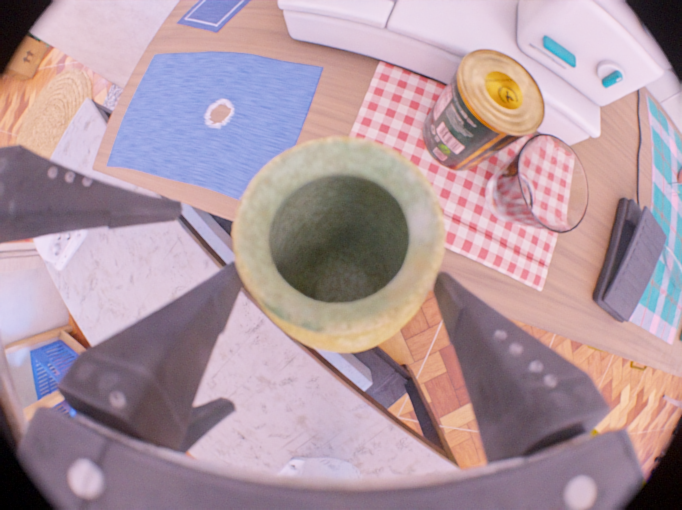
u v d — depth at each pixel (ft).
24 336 2.518
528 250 1.012
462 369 0.253
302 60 1.002
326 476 1.421
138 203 0.261
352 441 1.563
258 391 1.561
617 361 3.461
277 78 1.005
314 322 0.267
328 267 0.701
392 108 1.001
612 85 0.503
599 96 0.634
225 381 1.564
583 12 0.366
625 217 0.914
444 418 3.571
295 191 0.372
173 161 1.031
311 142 0.324
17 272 2.326
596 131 0.713
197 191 1.037
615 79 0.471
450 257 1.025
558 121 0.804
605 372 3.477
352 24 0.785
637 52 0.337
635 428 3.517
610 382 3.483
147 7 1.392
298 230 0.522
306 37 0.924
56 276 1.578
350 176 0.363
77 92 3.444
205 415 0.260
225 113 1.020
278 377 1.553
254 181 0.311
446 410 3.564
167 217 0.302
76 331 3.688
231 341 1.550
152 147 1.028
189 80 1.012
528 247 1.012
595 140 0.976
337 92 1.006
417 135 1.004
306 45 0.998
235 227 0.297
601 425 3.529
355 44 0.896
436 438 1.935
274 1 0.987
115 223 0.256
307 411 1.559
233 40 1.002
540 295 1.022
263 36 0.999
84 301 1.575
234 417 1.576
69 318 3.682
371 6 0.715
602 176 0.984
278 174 0.323
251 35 0.999
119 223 0.260
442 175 1.009
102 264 1.555
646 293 0.997
